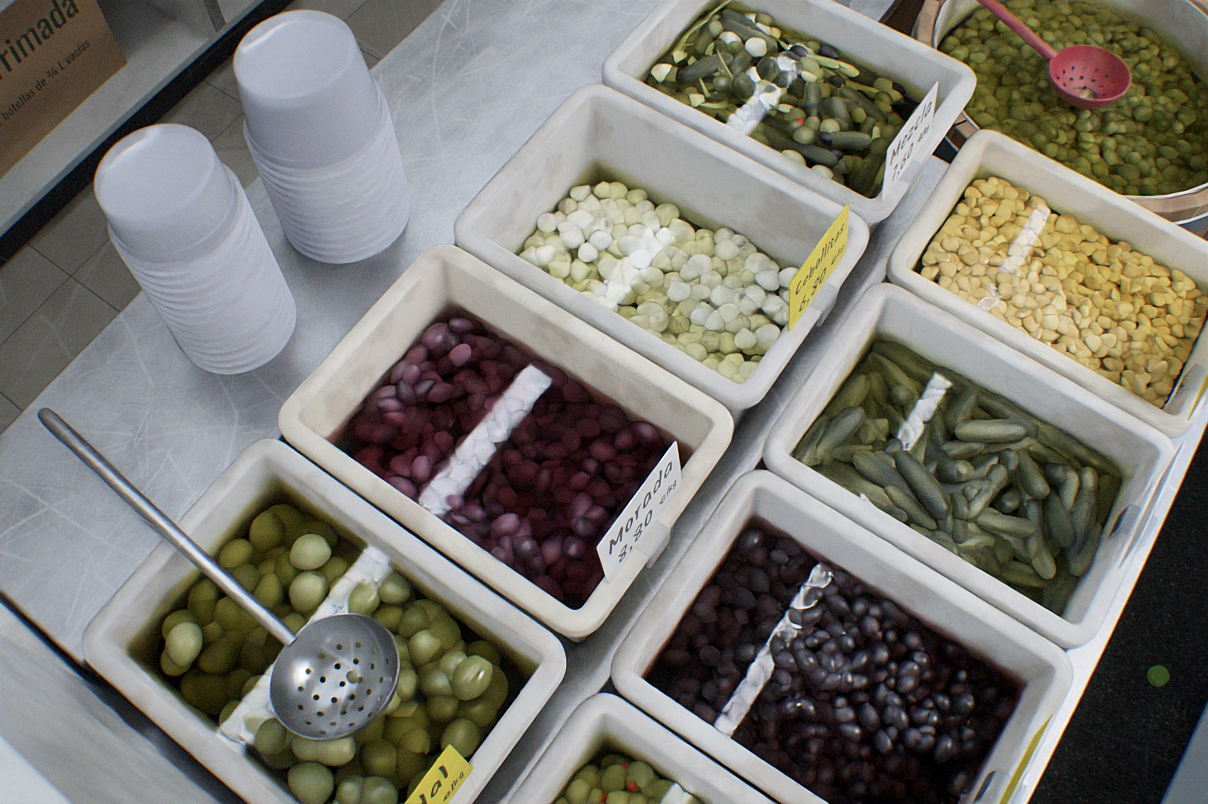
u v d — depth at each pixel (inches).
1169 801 52.38
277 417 34.12
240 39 89.73
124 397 34.53
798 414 34.80
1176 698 63.85
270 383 34.69
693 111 37.69
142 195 29.02
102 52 80.72
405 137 39.37
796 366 39.21
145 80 82.57
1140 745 62.61
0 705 17.88
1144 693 64.08
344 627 29.66
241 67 31.52
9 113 75.96
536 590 29.78
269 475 32.59
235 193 30.61
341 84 31.11
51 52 76.46
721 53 40.49
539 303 34.09
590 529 32.71
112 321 35.89
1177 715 63.36
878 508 34.76
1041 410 36.25
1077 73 47.45
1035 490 34.36
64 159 79.01
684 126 37.38
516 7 42.43
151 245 28.96
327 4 92.49
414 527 30.77
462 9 42.43
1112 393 34.98
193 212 28.67
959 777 30.99
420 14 91.63
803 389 35.22
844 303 40.43
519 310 34.47
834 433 35.91
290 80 31.30
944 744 31.30
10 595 31.41
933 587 32.06
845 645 32.60
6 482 33.15
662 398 33.05
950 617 32.48
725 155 36.76
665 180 39.24
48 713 20.83
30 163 78.94
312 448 31.86
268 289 33.18
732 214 38.40
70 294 78.85
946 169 43.35
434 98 40.23
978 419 35.98
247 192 38.33
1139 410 34.70
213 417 34.15
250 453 31.81
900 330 37.72
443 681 29.68
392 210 36.12
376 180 34.53
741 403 32.59
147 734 29.81
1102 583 32.00
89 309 78.19
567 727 30.33
